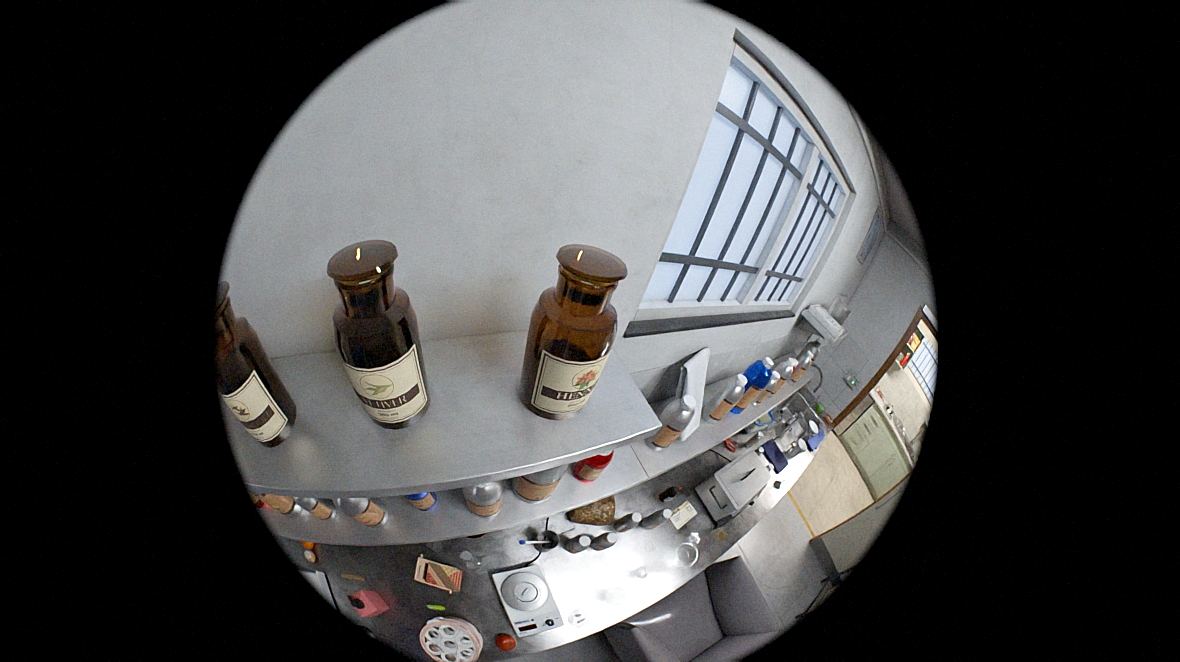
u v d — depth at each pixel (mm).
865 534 986
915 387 1756
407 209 239
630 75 214
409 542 387
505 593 575
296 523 278
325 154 150
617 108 243
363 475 204
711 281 609
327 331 276
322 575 375
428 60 137
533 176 274
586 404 349
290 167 131
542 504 531
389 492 212
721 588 910
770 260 635
